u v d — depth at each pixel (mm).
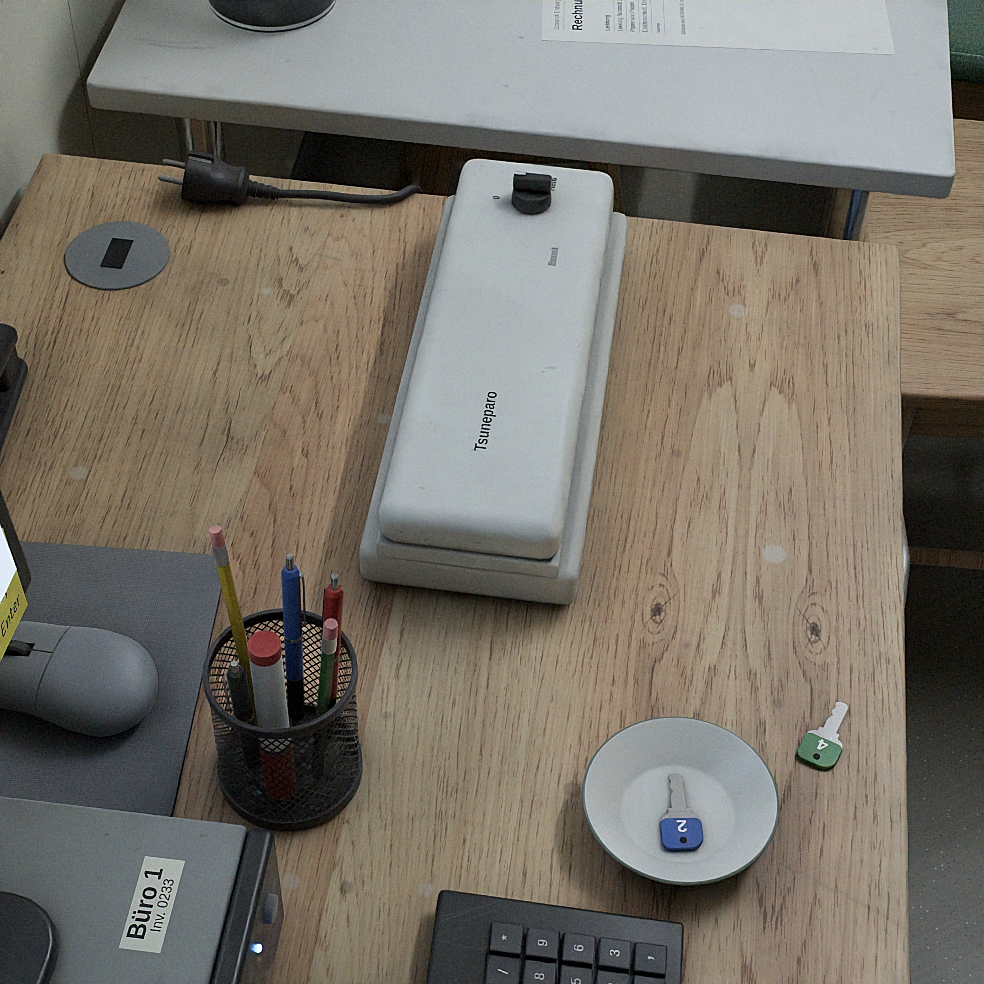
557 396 1133
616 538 1155
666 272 1327
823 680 1085
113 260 1317
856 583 1136
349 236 1345
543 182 1240
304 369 1250
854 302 1311
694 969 957
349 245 1339
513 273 1209
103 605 1104
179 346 1263
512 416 1121
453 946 941
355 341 1270
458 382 1139
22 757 1030
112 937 860
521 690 1074
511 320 1179
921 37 1536
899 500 1183
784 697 1076
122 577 1119
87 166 1393
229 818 1011
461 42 1515
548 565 1080
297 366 1252
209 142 1559
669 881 964
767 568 1142
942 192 1425
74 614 1099
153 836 897
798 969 959
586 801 996
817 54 1516
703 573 1138
